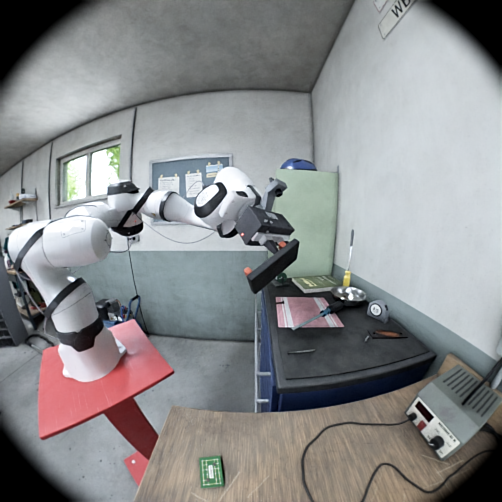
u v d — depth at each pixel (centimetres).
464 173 23.2
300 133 125.3
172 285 153.5
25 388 51.2
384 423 19.7
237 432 22.2
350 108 67.0
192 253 147.0
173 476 13.0
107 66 60.2
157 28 45.4
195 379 115.8
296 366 33.2
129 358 35.6
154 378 31.2
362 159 66.0
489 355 15.5
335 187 91.7
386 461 13.1
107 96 90.3
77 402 19.0
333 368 31.7
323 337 42.7
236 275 151.5
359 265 73.6
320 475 13.9
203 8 38.8
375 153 56.5
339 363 32.9
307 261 101.1
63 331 23.0
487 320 18.2
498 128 11.2
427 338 34.4
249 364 135.3
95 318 30.0
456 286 27.7
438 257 33.7
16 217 132.8
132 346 40.3
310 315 54.1
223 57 78.9
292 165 94.1
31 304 134.1
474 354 19.3
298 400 29.9
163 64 76.1
